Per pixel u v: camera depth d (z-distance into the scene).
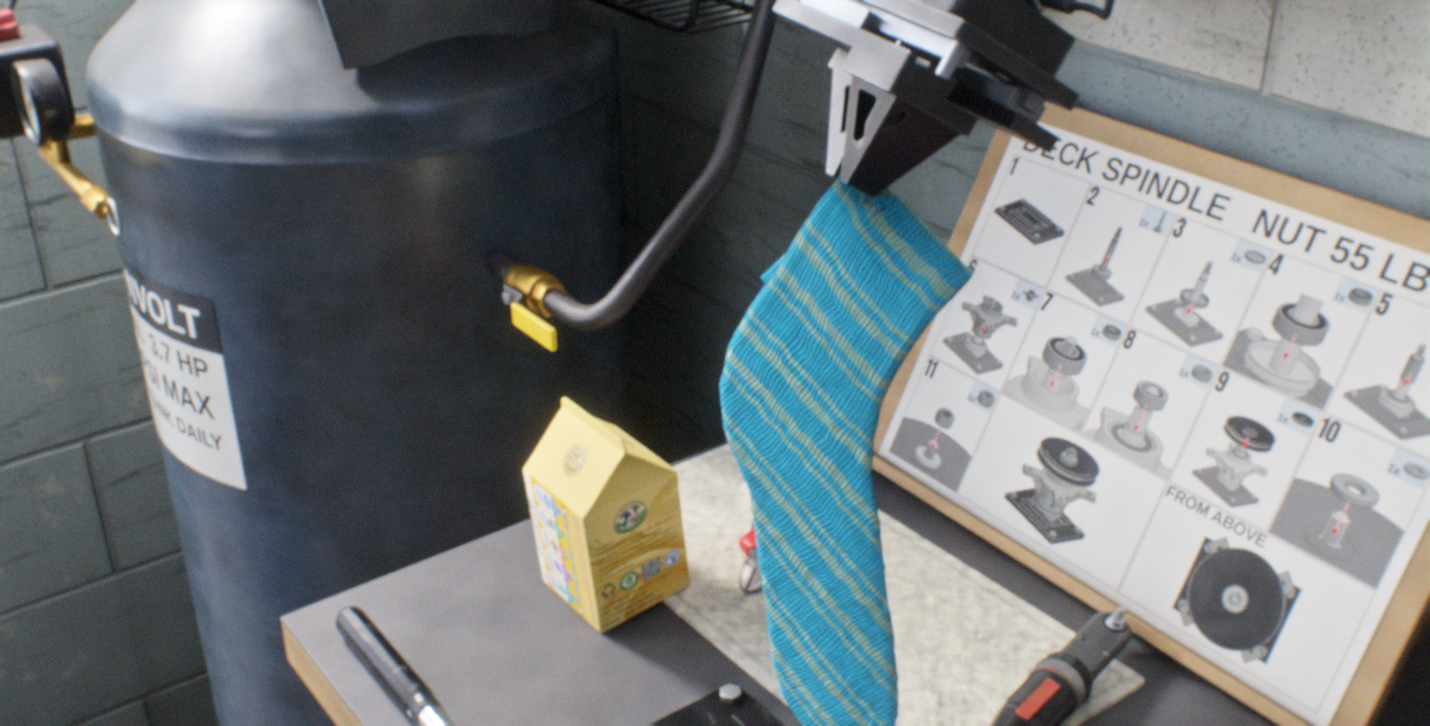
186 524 1.538
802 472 0.648
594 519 1.021
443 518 1.436
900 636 1.053
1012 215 1.192
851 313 0.603
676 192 1.712
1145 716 0.982
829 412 0.628
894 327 0.596
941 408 1.209
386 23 1.261
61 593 1.908
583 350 1.474
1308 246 1.009
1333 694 0.945
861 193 0.589
